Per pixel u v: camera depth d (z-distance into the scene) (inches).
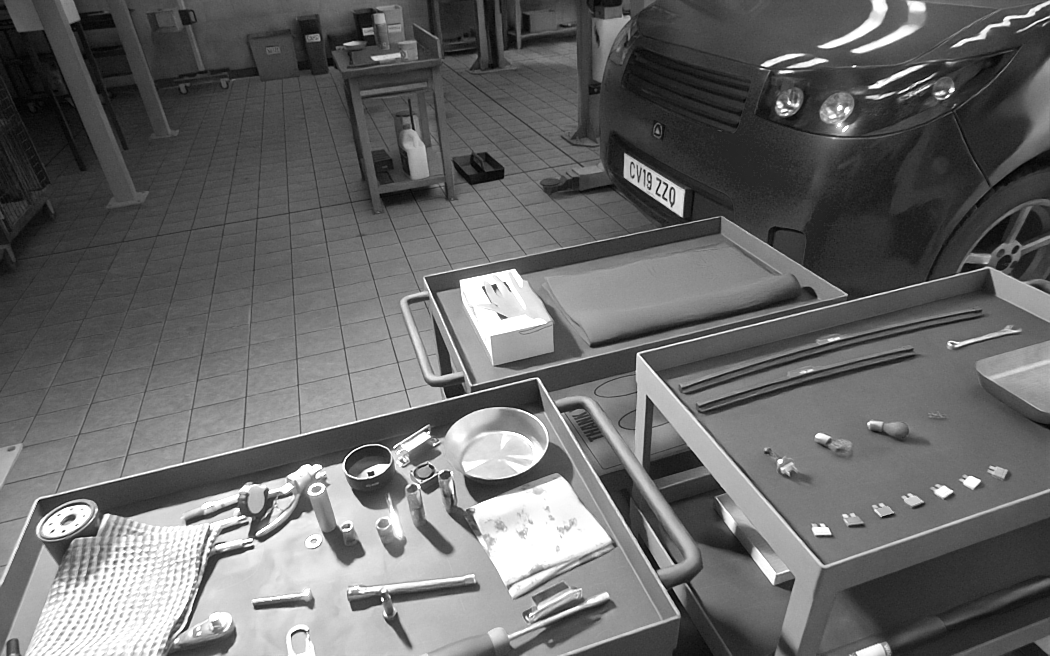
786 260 56.64
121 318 122.94
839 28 81.05
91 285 136.17
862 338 43.95
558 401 39.09
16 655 28.55
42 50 298.79
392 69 141.83
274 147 215.10
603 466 55.11
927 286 46.81
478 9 279.58
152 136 238.03
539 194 160.84
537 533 32.30
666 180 101.69
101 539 31.71
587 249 62.25
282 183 183.10
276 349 109.55
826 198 77.15
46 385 105.60
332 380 100.71
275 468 38.04
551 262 61.82
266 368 104.94
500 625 28.48
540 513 32.93
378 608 29.67
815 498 33.08
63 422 96.86
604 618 28.38
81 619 29.30
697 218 98.81
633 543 29.70
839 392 39.88
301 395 98.03
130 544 32.30
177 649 28.34
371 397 96.33
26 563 32.61
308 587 30.92
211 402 98.28
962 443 35.49
